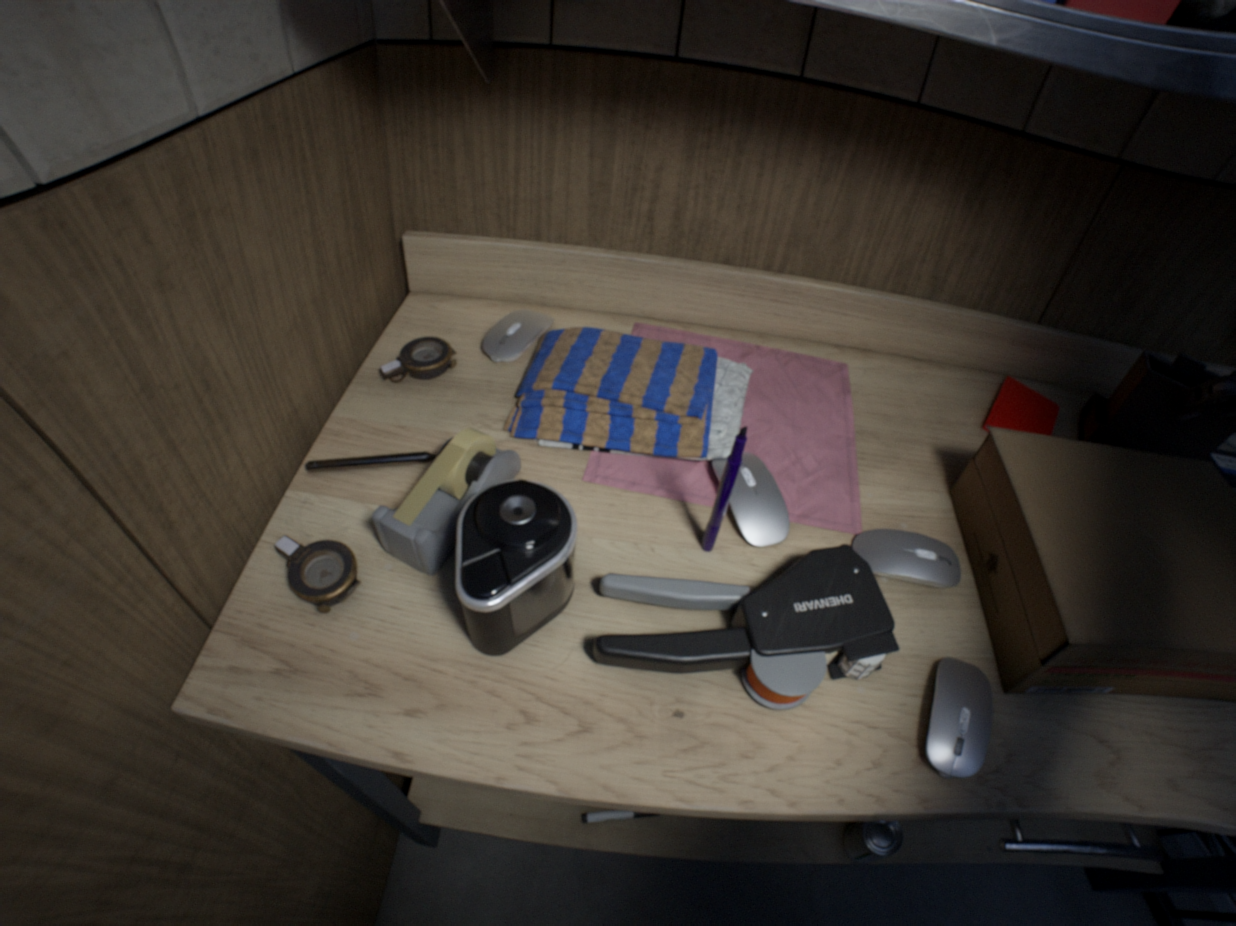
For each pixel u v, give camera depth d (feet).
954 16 1.182
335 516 1.810
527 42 2.001
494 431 2.146
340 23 1.747
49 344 0.980
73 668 1.100
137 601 1.267
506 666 1.542
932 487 2.161
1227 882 2.756
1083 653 1.379
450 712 1.430
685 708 1.508
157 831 1.370
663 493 2.020
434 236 2.527
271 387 1.812
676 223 2.483
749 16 1.875
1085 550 1.556
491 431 2.144
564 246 2.545
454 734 1.391
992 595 1.743
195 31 1.186
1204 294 2.375
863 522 2.013
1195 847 3.593
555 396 2.160
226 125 1.352
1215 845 3.488
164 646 1.368
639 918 3.219
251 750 1.790
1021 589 1.598
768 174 2.295
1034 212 2.242
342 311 2.234
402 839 3.394
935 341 2.667
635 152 2.280
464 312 2.639
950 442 2.353
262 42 1.408
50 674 1.052
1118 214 2.181
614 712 1.484
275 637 1.496
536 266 2.587
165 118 1.156
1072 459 1.838
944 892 3.398
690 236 2.519
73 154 0.970
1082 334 2.621
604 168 2.336
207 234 1.375
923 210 2.317
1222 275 2.300
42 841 1.085
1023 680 1.504
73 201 0.984
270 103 1.507
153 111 1.121
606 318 2.701
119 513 1.196
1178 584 1.486
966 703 1.477
